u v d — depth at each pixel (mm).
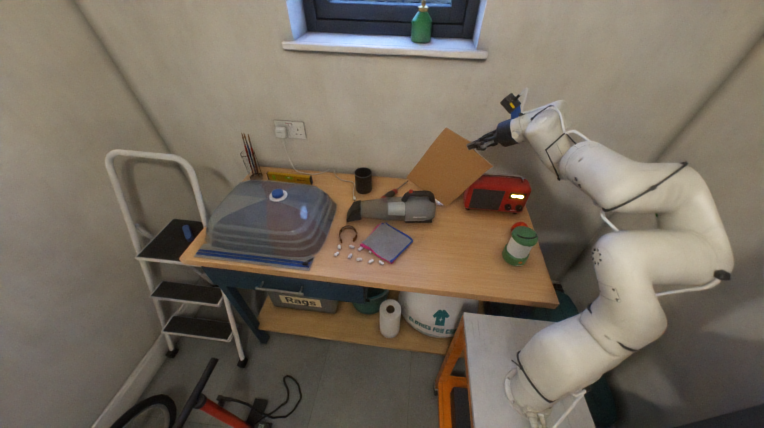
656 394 1144
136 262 1418
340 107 1249
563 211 1486
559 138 657
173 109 1365
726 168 972
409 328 1585
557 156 684
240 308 1396
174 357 1642
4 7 927
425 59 1074
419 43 1084
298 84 1202
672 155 1164
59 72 1071
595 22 939
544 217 1530
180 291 1440
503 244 1135
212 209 1840
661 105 1085
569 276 1779
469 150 950
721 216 971
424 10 1028
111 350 1349
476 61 1057
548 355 503
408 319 1558
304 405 1478
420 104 1195
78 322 1205
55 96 1065
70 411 1219
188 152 1536
